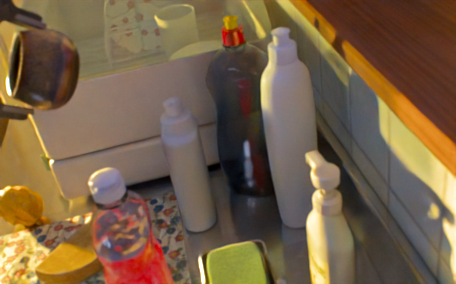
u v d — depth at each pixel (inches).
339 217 21.34
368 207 24.85
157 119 32.16
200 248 29.29
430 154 18.47
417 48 20.39
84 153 32.56
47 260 28.87
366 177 25.91
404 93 17.94
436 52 19.88
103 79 30.14
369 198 24.89
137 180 34.29
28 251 31.43
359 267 26.39
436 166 18.24
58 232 32.38
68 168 32.84
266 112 25.23
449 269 19.22
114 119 31.62
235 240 29.34
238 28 27.15
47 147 31.92
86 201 34.55
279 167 26.72
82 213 33.60
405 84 18.40
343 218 21.51
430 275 20.78
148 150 33.22
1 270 30.52
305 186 27.65
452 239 18.40
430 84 18.13
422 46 20.46
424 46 20.43
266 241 28.89
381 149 22.99
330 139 29.26
